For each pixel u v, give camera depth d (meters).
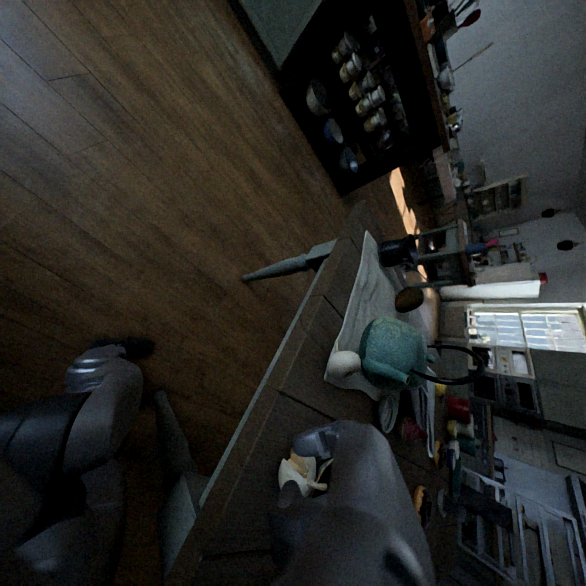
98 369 0.342
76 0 0.697
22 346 0.550
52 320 0.598
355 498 0.087
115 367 0.355
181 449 0.435
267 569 0.219
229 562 0.191
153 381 0.771
